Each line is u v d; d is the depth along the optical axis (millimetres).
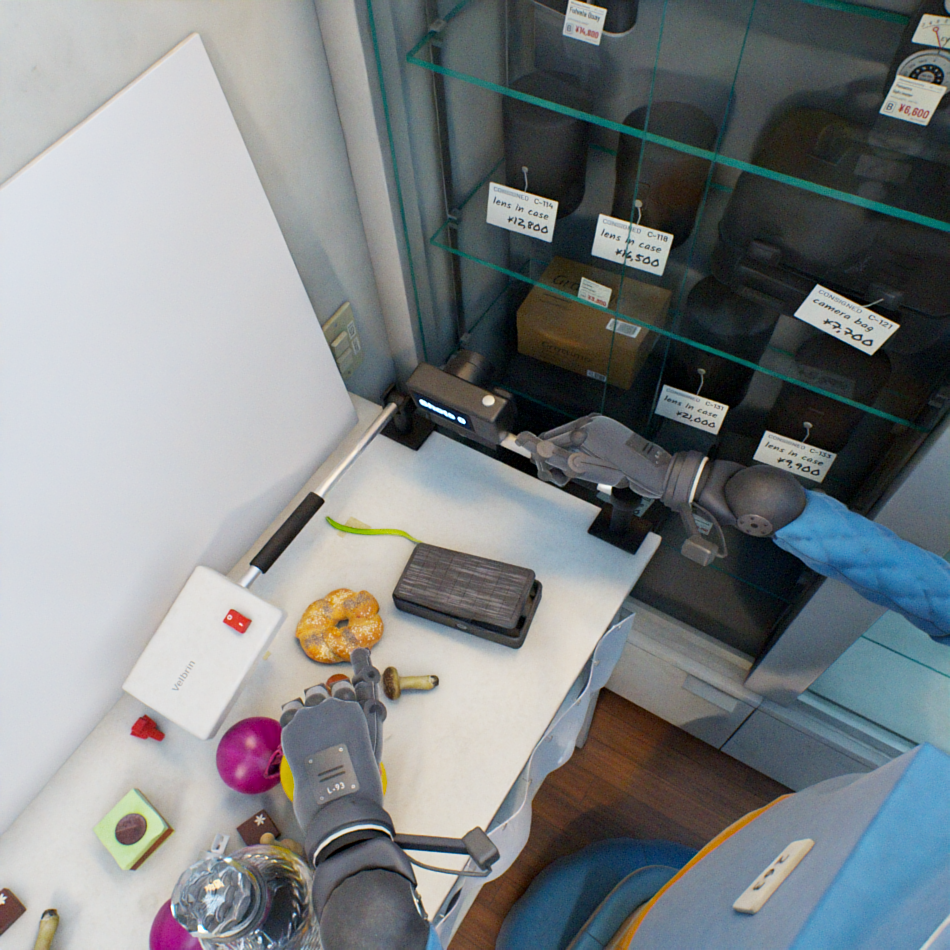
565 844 1871
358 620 991
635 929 780
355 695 764
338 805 681
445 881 876
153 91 695
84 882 898
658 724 1984
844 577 850
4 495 740
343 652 974
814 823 666
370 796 704
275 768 887
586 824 1888
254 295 888
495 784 918
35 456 748
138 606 946
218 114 757
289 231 930
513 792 1457
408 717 958
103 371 769
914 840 512
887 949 455
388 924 604
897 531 975
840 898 500
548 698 959
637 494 956
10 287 664
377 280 1122
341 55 840
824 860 561
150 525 906
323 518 1091
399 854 658
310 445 1089
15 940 877
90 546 848
